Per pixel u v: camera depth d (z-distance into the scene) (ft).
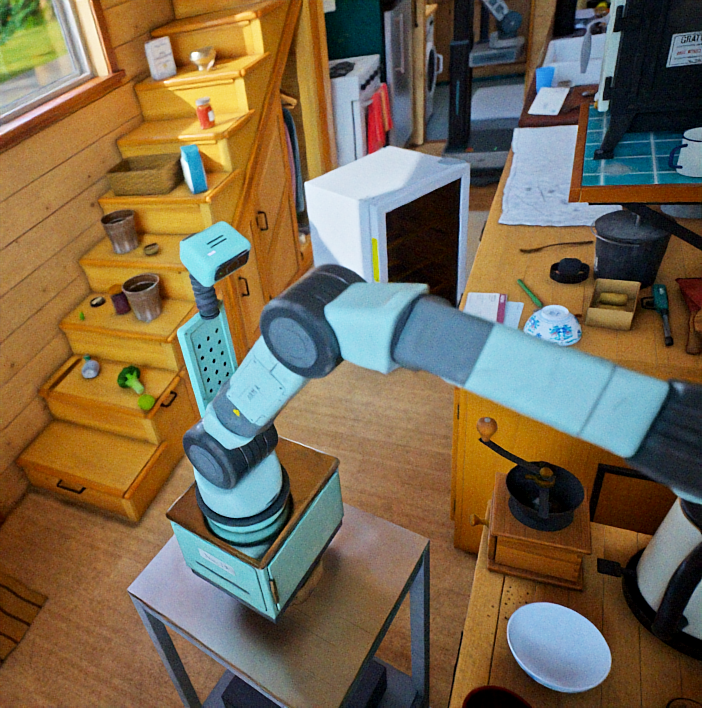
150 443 8.085
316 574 3.634
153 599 3.871
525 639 2.818
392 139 14.026
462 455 5.635
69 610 6.984
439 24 18.763
